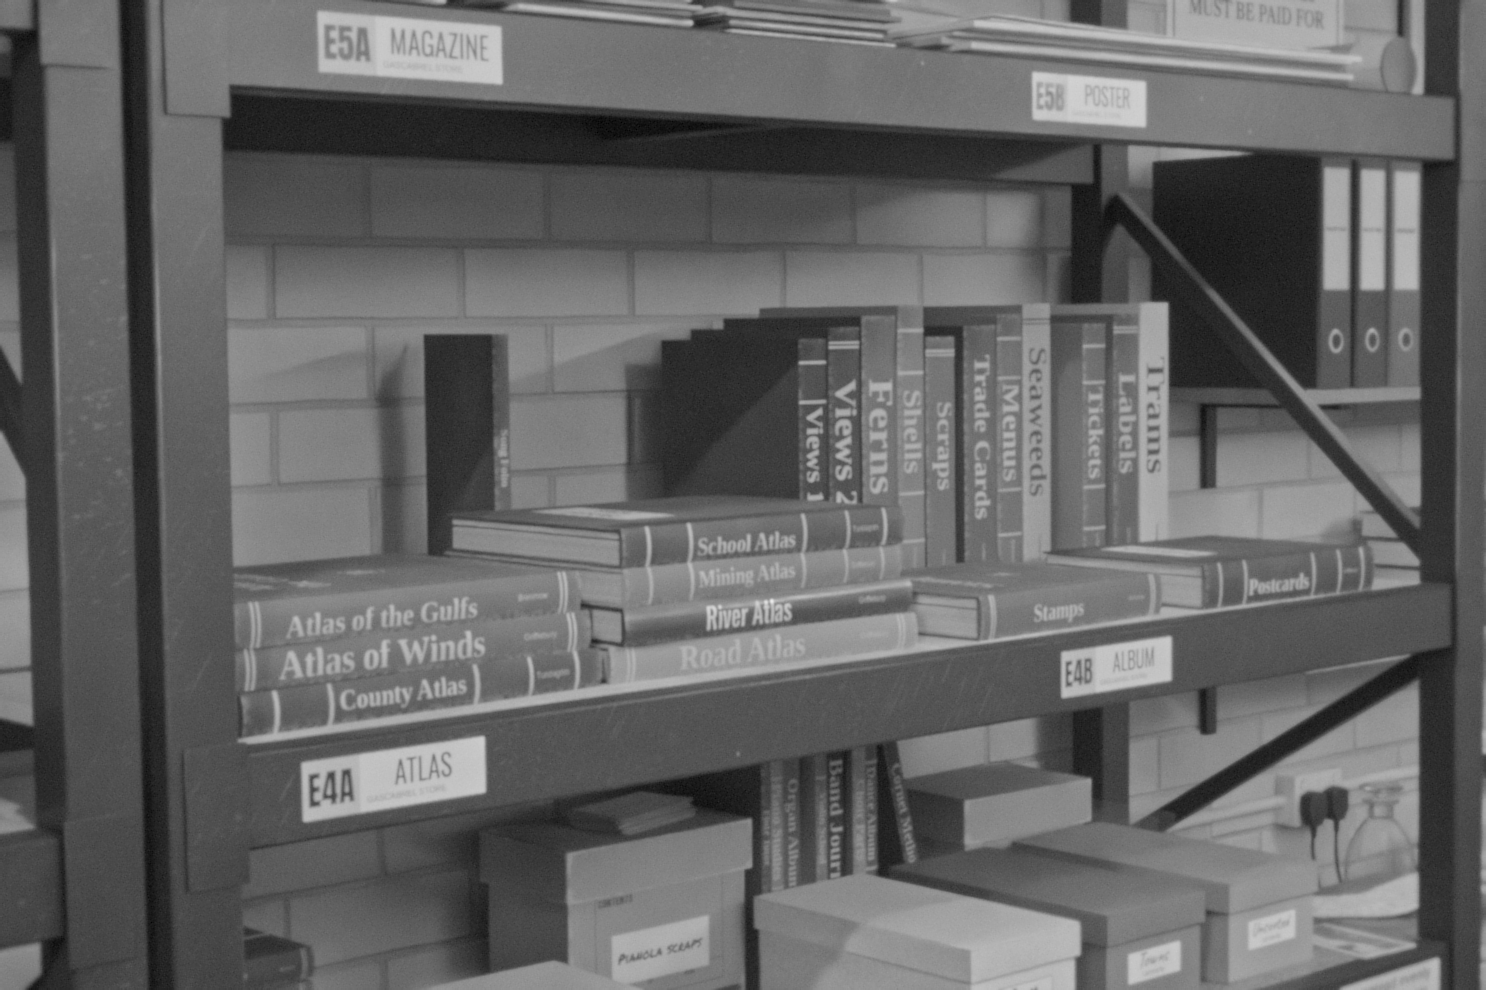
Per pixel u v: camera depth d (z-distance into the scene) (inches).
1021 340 114.45
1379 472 154.37
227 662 73.13
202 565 72.44
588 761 82.46
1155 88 100.22
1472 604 116.74
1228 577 107.74
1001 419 113.55
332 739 76.17
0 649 94.78
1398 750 157.08
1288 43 146.06
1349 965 113.48
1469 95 114.70
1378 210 133.58
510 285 109.84
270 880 103.09
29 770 95.78
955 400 112.35
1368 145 110.06
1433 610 115.06
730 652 90.24
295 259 102.57
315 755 75.45
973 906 106.12
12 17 68.01
